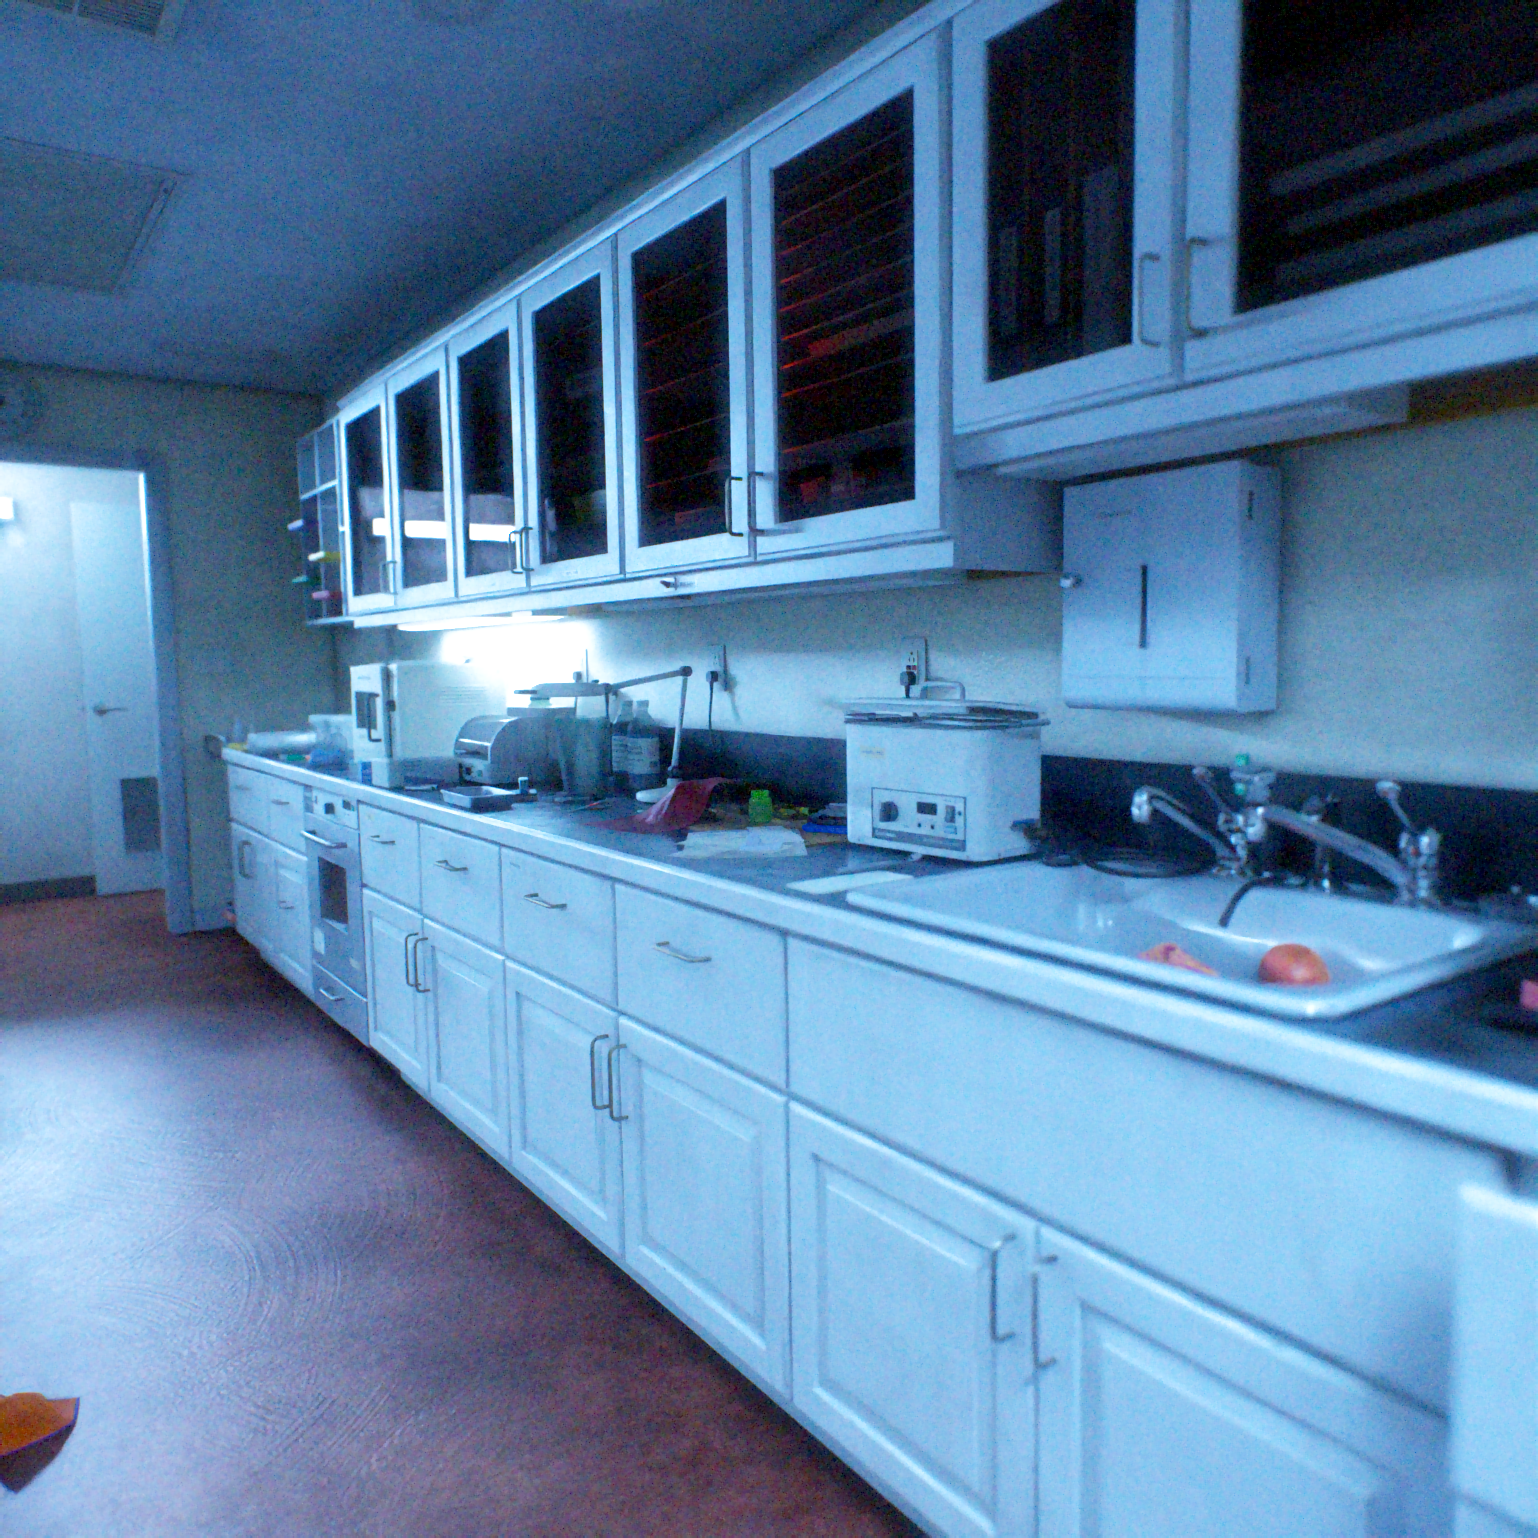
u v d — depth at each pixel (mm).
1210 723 1809
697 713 3023
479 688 3631
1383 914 1449
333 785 3459
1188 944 1666
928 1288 1457
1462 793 1497
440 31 2386
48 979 4603
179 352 4787
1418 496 1537
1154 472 1862
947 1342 1435
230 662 5425
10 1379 2011
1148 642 1764
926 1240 1459
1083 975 1222
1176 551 1716
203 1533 1647
